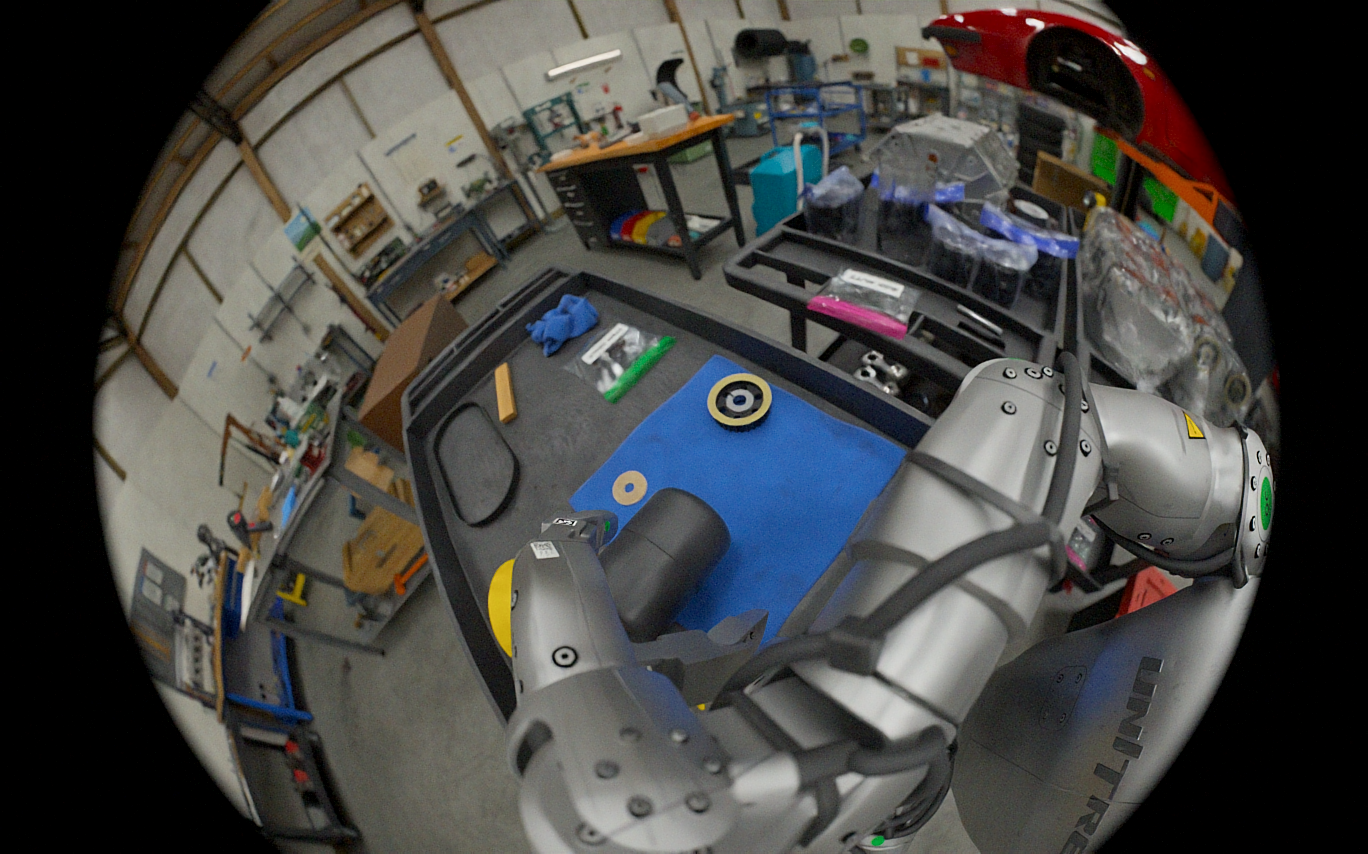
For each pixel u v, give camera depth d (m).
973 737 0.147
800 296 0.552
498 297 3.084
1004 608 0.053
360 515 1.807
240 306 1.546
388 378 0.998
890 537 0.079
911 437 0.400
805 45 4.137
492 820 0.640
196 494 1.014
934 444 0.088
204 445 1.341
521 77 2.607
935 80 3.246
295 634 0.724
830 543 0.382
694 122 1.538
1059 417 0.069
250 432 2.017
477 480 0.609
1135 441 0.056
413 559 1.312
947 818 0.375
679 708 0.069
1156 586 0.260
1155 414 0.050
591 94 3.316
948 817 0.376
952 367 0.393
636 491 0.494
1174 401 0.222
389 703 1.010
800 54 4.253
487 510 0.559
